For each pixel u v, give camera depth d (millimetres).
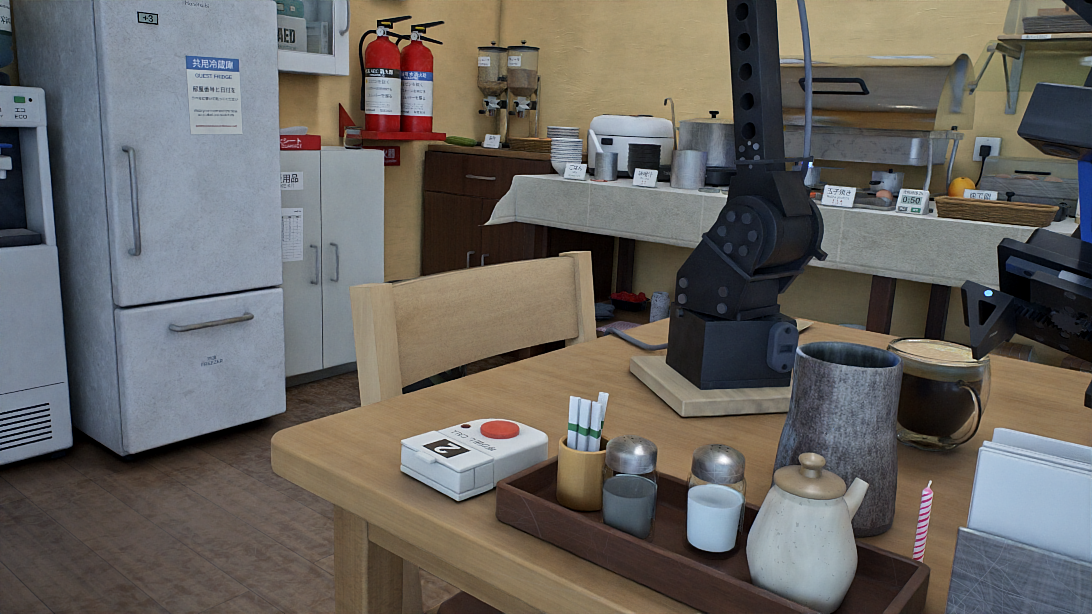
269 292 2476
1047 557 353
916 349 732
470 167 3409
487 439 623
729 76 3153
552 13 3635
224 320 2331
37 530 1926
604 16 3469
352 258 3033
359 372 898
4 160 2124
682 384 805
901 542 549
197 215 2262
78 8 2067
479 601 939
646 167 2756
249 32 2289
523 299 1096
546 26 3666
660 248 3449
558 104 3682
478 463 580
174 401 2301
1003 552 363
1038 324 559
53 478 2192
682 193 2514
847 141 2465
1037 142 487
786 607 425
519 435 633
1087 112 459
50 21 2179
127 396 2201
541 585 496
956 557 375
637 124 2970
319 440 673
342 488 613
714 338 785
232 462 2340
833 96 2432
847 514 448
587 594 475
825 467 549
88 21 2042
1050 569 353
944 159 2555
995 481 367
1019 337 2649
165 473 2252
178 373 2296
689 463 661
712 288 791
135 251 2111
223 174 2300
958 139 2531
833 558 438
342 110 3222
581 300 1159
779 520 446
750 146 770
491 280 1051
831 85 2447
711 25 3171
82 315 2305
